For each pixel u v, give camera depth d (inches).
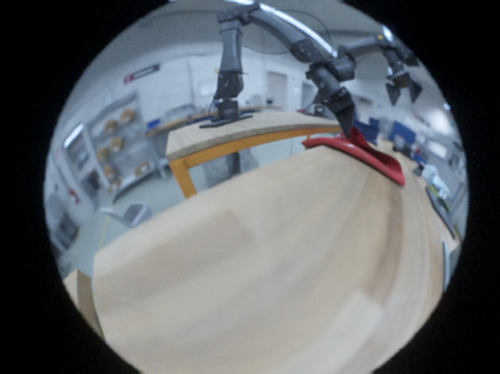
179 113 58.85
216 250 3.20
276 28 3.62
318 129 13.74
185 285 2.32
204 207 4.46
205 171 54.08
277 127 9.88
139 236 3.25
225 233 3.63
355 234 3.24
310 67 7.13
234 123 11.17
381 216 3.59
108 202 55.04
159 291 2.00
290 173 6.04
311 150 8.53
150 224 3.74
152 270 2.43
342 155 8.23
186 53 38.67
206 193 5.07
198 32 25.95
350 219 3.74
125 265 2.21
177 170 6.97
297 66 95.37
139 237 3.22
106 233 33.98
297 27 36.42
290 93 120.03
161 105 58.16
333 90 7.00
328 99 7.76
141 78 31.64
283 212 4.20
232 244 3.36
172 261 2.79
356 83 86.89
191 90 63.83
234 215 4.17
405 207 3.67
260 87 96.59
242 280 2.58
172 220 3.96
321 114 20.41
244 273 2.72
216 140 7.55
